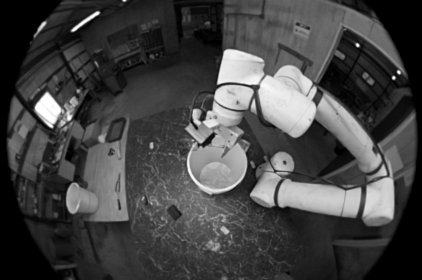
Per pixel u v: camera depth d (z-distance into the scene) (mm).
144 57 4360
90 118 2608
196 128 292
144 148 1029
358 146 186
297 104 188
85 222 1055
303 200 369
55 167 965
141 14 2567
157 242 608
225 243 626
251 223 698
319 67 964
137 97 2907
